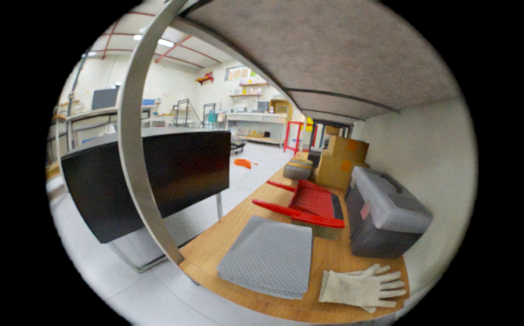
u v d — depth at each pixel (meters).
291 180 0.712
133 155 0.105
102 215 0.127
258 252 0.200
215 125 4.005
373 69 0.159
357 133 1.222
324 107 0.768
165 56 2.051
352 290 0.117
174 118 3.477
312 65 0.249
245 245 0.214
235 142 1.800
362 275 0.148
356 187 0.407
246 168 1.397
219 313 0.157
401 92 0.181
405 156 0.362
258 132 3.353
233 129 3.274
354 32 0.074
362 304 0.071
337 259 0.229
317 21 0.080
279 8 0.064
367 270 0.159
